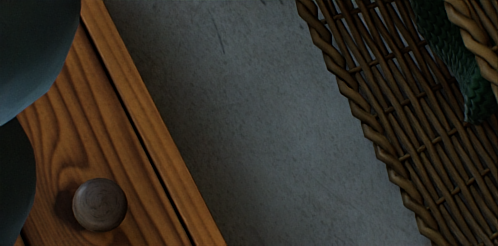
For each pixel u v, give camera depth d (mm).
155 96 1298
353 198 1304
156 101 1297
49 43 73
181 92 1305
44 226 874
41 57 73
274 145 1306
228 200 1278
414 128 1263
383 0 1298
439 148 1258
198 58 1321
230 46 1332
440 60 1284
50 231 874
